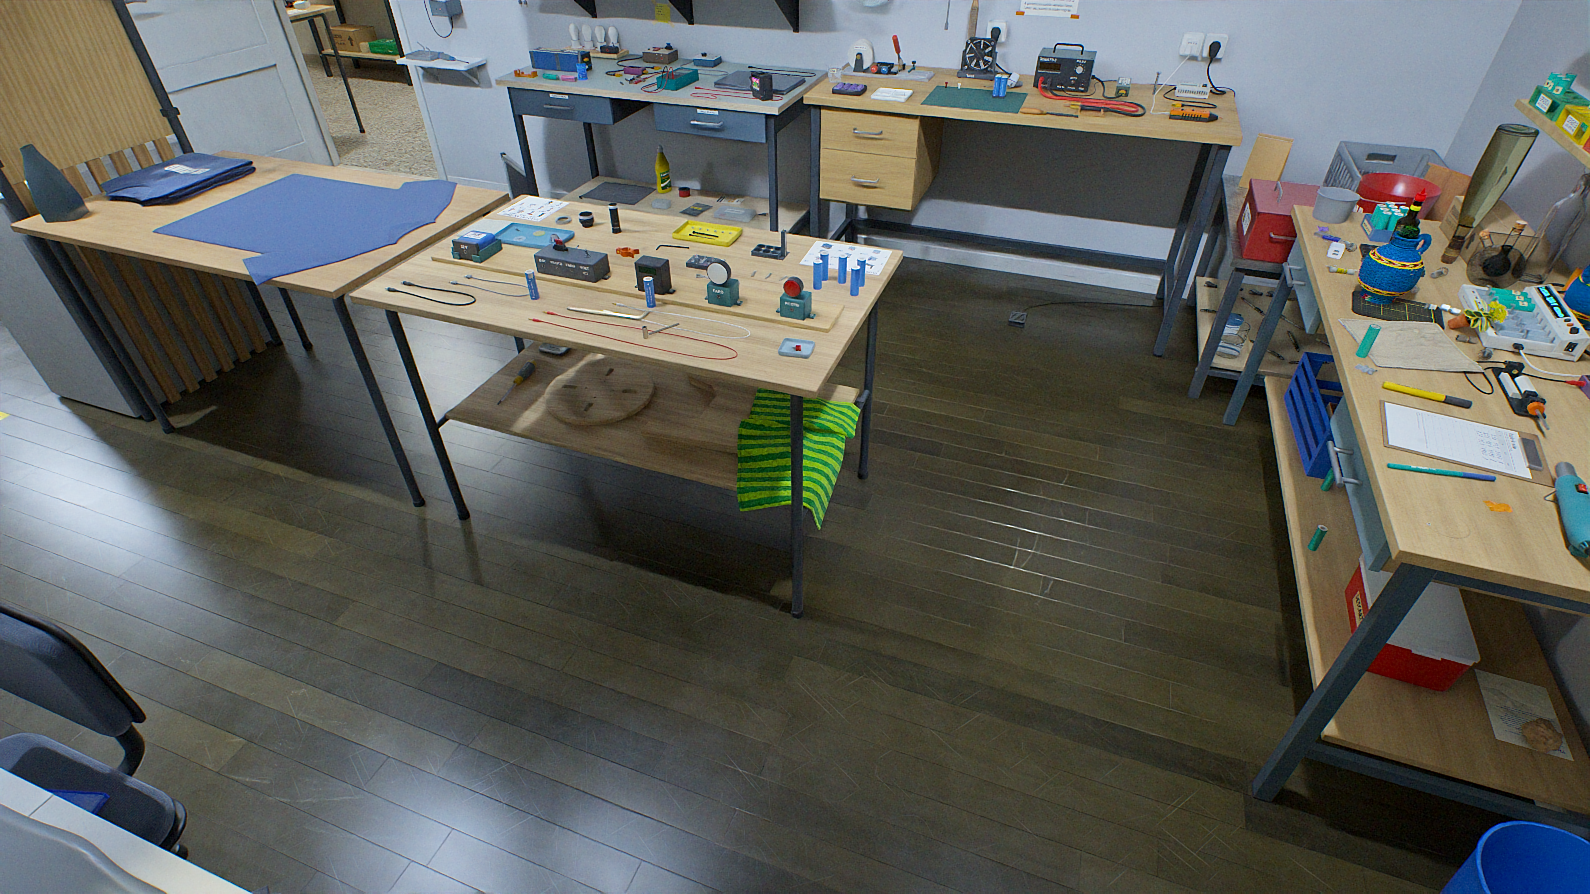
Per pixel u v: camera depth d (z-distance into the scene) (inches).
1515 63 98.84
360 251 82.88
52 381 113.12
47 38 91.80
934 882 61.95
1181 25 114.86
